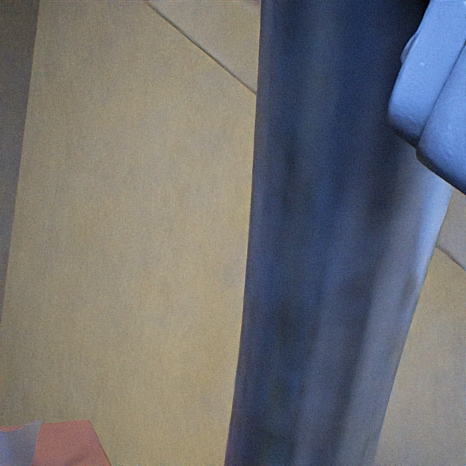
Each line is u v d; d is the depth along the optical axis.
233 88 0.667
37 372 1.042
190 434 0.739
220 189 0.687
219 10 0.306
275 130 0.103
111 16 0.841
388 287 0.113
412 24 0.089
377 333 0.118
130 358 0.831
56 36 0.958
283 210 0.108
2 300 1.137
